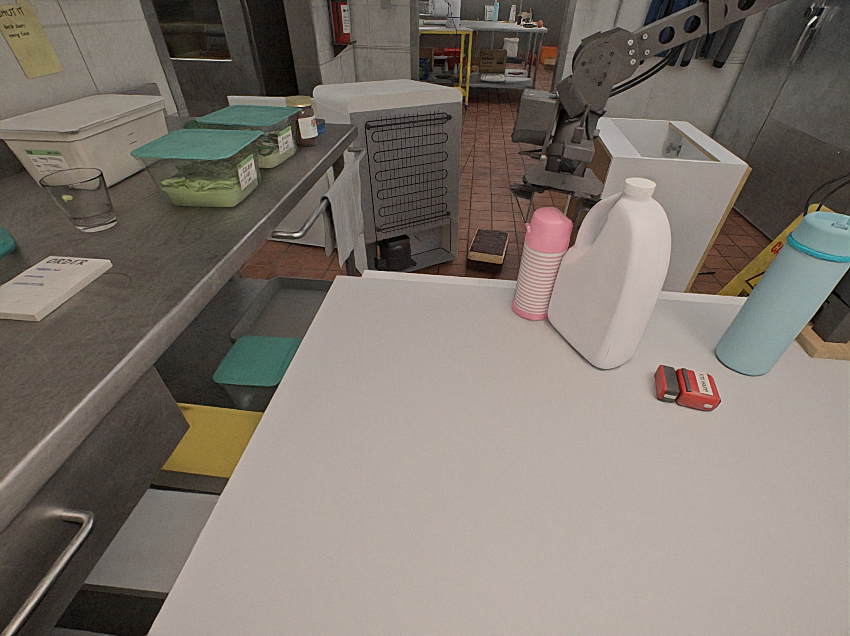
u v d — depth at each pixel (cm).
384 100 168.5
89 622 80.5
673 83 336.3
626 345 57.8
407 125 178.7
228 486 46.7
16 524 38.6
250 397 125.6
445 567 40.5
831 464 50.2
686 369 58.1
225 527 43.2
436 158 194.0
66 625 80.1
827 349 64.2
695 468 49.5
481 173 359.7
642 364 63.4
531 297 68.5
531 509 45.2
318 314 71.9
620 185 145.2
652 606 38.2
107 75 118.8
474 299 76.2
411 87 185.2
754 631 36.8
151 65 134.4
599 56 50.6
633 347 59.0
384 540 42.4
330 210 108.8
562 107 57.2
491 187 334.0
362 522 43.8
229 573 39.8
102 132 84.6
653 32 49.6
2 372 46.1
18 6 94.5
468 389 58.8
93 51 113.9
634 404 57.1
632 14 311.2
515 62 940.6
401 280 80.8
